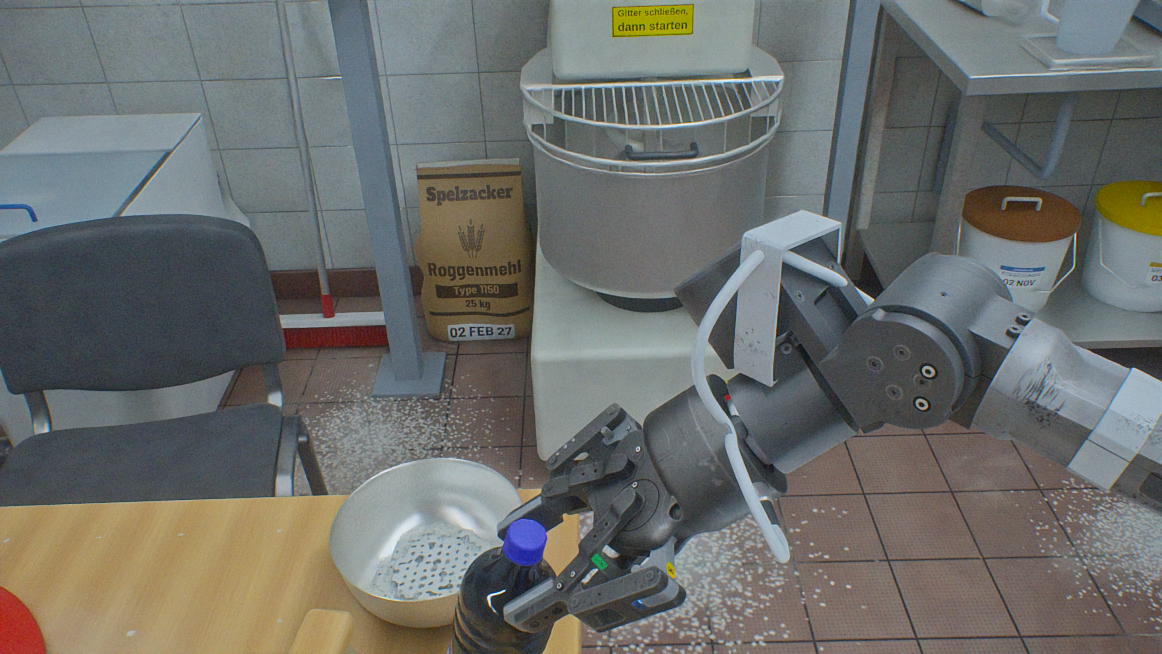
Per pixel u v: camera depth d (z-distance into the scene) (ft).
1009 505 7.137
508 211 8.535
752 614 6.382
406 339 8.306
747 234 1.489
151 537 3.086
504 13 8.226
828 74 8.561
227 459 5.444
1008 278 7.660
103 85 8.557
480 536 2.969
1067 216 7.606
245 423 5.708
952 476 7.403
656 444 1.656
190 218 5.592
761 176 6.481
